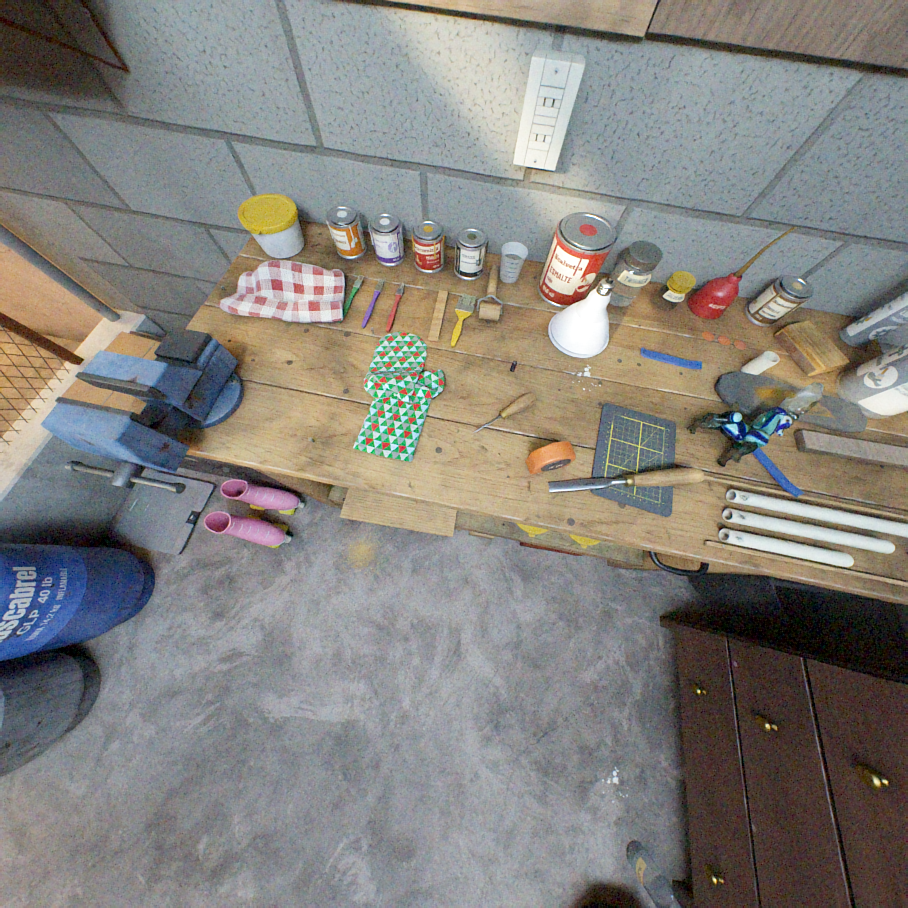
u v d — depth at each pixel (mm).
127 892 872
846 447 516
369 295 626
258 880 891
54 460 1030
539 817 964
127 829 920
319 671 1085
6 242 893
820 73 389
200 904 869
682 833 962
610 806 980
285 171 624
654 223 578
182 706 1034
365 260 664
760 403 547
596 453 508
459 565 1235
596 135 483
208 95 535
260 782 970
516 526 1030
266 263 574
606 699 1086
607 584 1230
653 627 1178
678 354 599
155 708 1029
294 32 447
